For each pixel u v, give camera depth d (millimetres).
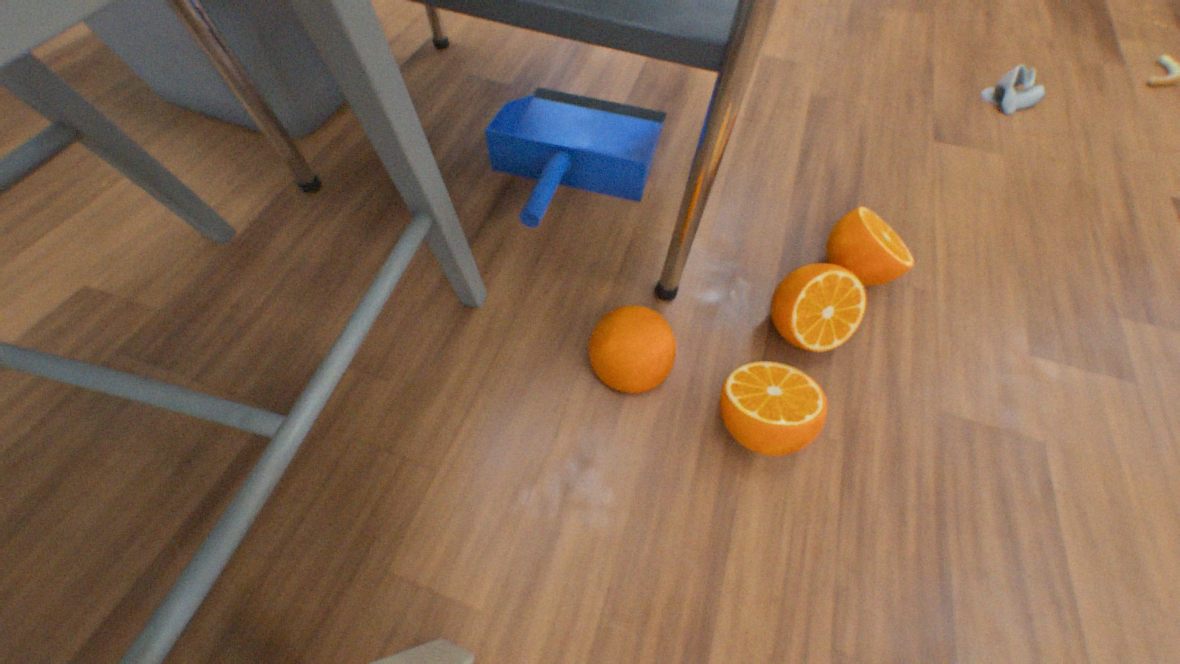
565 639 394
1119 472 479
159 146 678
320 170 666
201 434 473
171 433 473
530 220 533
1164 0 930
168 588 408
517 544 429
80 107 431
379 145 330
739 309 565
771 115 755
